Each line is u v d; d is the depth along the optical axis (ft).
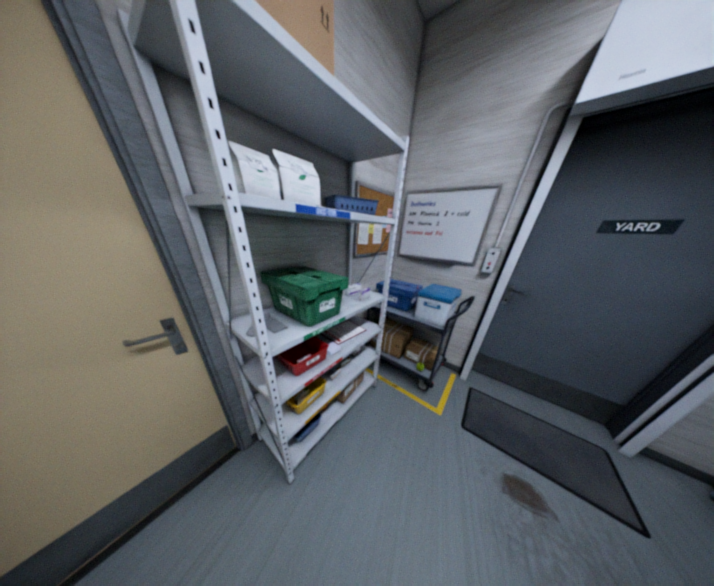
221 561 2.910
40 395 2.092
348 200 3.254
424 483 3.865
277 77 1.913
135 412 2.723
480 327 5.697
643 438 4.409
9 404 1.978
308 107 2.336
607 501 3.845
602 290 4.596
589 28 3.500
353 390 5.306
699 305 3.945
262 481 3.756
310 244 3.949
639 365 4.636
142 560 2.912
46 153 1.742
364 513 3.422
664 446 4.487
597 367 5.063
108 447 2.629
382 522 3.336
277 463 4.035
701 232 3.704
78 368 2.220
